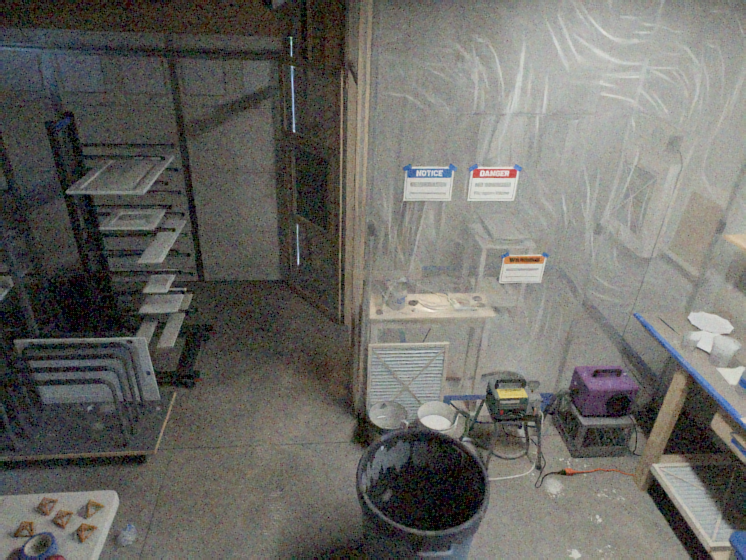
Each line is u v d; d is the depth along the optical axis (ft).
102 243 11.794
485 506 7.007
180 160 14.722
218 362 13.128
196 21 13.225
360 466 7.523
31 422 10.547
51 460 10.340
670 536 9.301
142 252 11.032
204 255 16.192
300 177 14.129
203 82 13.783
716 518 8.773
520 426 11.372
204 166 14.854
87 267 11.072
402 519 8.974
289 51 13.509
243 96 14.009
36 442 10.127
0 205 14.963
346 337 14.225
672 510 9.769
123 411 10.906
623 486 10.201
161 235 11.557
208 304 15.476
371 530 7.288
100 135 14.238
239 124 14.369
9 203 14.954
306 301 15.786
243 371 12.852
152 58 13.423
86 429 10.448
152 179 10.259
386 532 6.851
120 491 9.758
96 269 16.042
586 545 9.090
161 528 9.125
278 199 15.494
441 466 8.332
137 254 11.971
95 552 6.143
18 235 11.207
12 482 9.875
